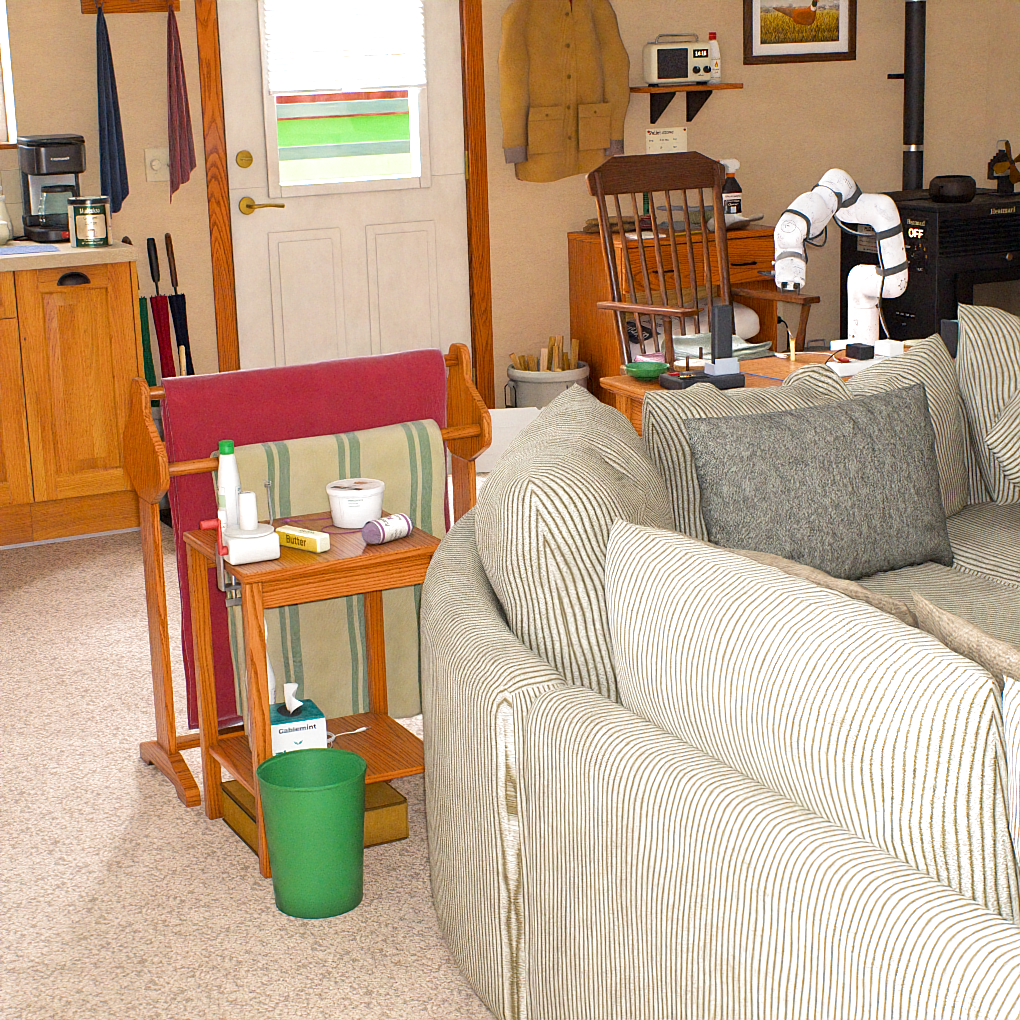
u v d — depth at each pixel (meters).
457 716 2.944
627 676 2.597
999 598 3.757
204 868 3.838
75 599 5.685
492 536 3.183
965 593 3.795
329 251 7.114
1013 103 8.129
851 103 7.982
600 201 6.604
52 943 3.542
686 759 2.420
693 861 2.330
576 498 3.061
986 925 1.945
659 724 2.562
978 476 4.653
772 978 2.199
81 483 6.265
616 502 3.134
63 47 6.565
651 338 7.356
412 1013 3.251
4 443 6.134
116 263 6.176
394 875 3.779
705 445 3.721
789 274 5.008
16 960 3.481
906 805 2.113
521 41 7.178
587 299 7.438
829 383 4.251
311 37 6.905
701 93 7.555
